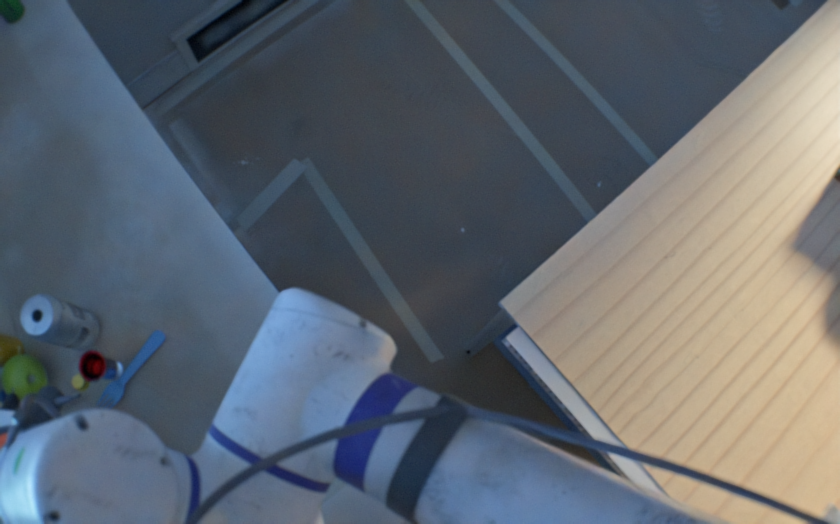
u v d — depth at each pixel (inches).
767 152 45.71
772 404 41.53
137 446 14.91
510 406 69.32
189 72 75.63
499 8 80.12
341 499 32.33
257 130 74.58
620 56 79.58
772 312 42.97
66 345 34.89
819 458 40.84
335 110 75.65
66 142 40.69
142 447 15.00
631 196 44.19
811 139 46.27
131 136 41.02
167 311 38.67
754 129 46.06
